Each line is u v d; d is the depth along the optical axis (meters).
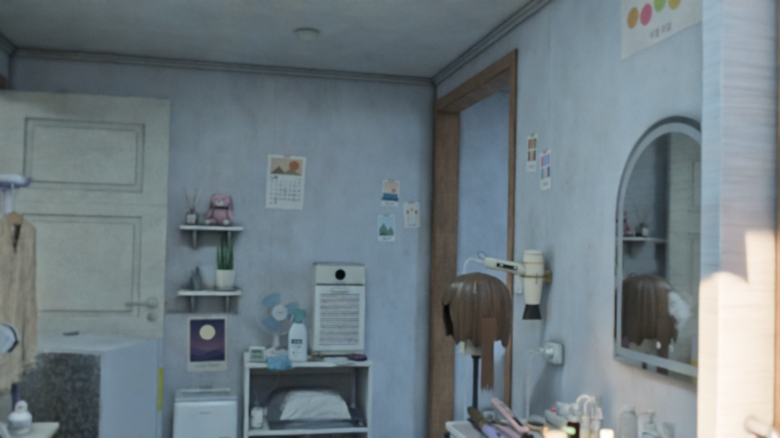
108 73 3.890
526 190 2.961
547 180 2.767
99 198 3.679
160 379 3.472
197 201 3.979
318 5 3.003
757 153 0.835
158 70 3.947
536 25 2.907
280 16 3.160
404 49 3.653
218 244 3.999
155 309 3.728
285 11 3.090
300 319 3.734
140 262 3.719
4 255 2.423
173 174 3.954
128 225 3.711
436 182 4.225
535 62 2.907
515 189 3.074
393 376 4.201
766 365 0.832
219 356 3.986
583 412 2.443
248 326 4.025
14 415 2.157
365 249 4.181
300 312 3.735
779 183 0.830
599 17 2.410
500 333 2.400
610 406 2.274
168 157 3.760
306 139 4.119
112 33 3.472
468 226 4.321
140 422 3.306
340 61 3.922
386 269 4.205
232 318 4.007
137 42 3.623
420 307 4.246
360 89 4.194
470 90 3.659
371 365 3.756
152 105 3.746
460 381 4.290
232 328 4.006
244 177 4.038
